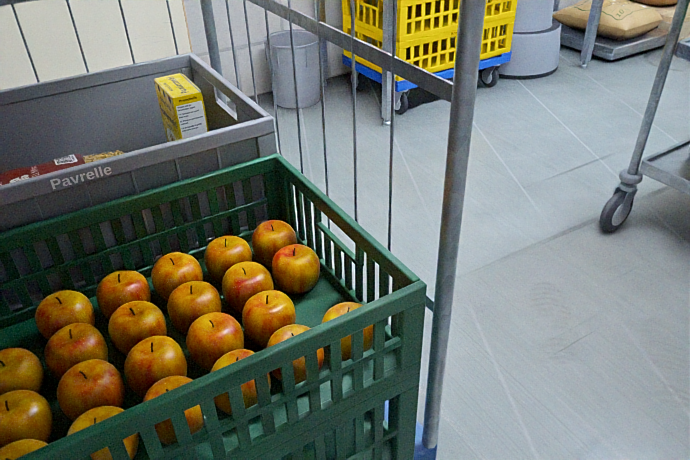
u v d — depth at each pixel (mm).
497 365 1264
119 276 818
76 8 1922
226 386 575
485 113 2353
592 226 1683
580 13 2905
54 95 1095
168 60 1174
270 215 994
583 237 1640
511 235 1657
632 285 1467
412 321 690
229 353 702
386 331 787
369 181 1930
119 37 2039
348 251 820
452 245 679
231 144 912
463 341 1325
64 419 704
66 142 1149
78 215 814
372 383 715
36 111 1092
